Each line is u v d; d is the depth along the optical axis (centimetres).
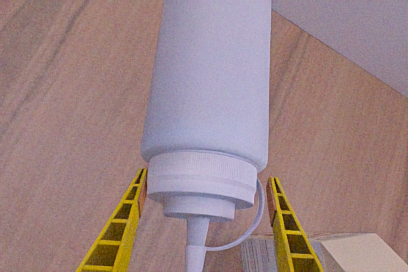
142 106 55.4
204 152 16.1
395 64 66.8
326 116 66.0
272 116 62.4
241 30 18.0
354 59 70.2
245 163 16.9
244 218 56.4
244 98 17.0
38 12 53.7
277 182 18.4
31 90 50.9
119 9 58.0
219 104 16.4
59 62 53.0
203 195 16.3
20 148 48.7
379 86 71.7
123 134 53.5
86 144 51.5
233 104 16.6
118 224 15.6
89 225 49.2
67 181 49.6
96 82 54.0
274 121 62.3
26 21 52.8
